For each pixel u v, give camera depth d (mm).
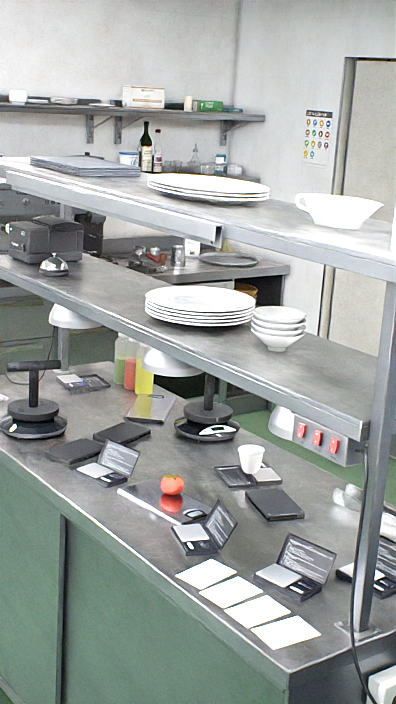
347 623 1872
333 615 1904
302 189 5443
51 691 2577
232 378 2041
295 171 5474
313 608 1925
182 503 2331
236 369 2026
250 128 5752
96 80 5293
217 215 2044
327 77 5189
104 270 2945
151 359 2477
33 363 2716
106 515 2272
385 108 4956
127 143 5504
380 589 1987
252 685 1876
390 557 2070
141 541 2156
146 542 2153
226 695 1953
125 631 2264
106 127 5401
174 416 2966
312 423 1850
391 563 2063
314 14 5218
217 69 5733
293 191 5506
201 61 5655
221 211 2111
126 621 2254
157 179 2379
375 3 4863
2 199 4600
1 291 4563
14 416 2708
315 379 1977
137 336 2330
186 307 2344
